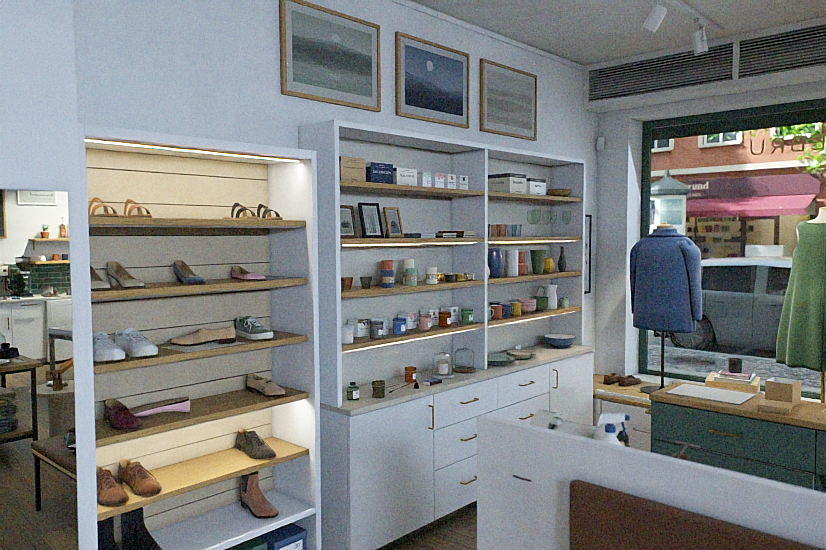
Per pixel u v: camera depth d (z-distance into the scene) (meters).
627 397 5.115
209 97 3.148
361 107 3.817
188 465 3.034
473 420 4.119
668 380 5.777
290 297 3.301
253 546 3.004
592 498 2.013
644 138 5.943
